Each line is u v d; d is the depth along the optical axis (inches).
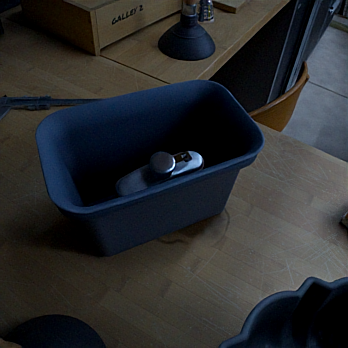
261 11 34.36
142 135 15.05
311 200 18.50
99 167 14.99
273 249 16.16
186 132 16.38
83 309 13.01
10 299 12.70
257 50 56.17
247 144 13.73
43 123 12.18
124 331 12.72
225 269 15.14
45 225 15.19
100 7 22.59
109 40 25.09
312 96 89.93
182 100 15.04
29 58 23.64
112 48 25.81
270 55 55.68
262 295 14.55
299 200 18.39
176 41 25.61
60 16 24.11
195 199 14.30
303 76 34.98
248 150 13.37
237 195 18.02
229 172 12.77
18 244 14.33
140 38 27.35
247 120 13.90
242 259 15.59
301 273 15.50
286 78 71.33
